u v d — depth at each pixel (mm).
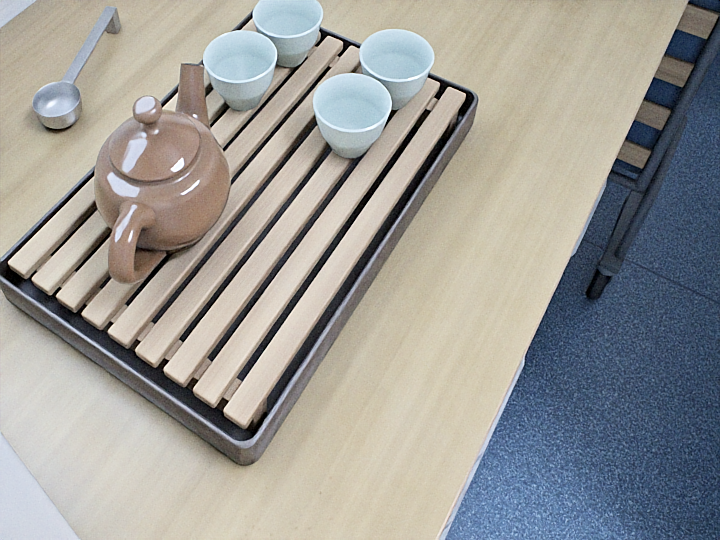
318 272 521
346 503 429
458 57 663
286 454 447
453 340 491
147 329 470
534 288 514
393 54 581
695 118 1873
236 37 574
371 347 489
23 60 674
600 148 593
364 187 527
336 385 474
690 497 1308
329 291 474
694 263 1607
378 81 534
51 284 483
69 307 475
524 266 526
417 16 700
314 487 435
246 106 569
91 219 514
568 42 672
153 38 689
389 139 555
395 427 456
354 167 581
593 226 1674
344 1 717
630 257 1621
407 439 451
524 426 1394
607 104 623
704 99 1914
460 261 529
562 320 1530
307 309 467
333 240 538
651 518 1288
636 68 649
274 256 492
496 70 652
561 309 1545
